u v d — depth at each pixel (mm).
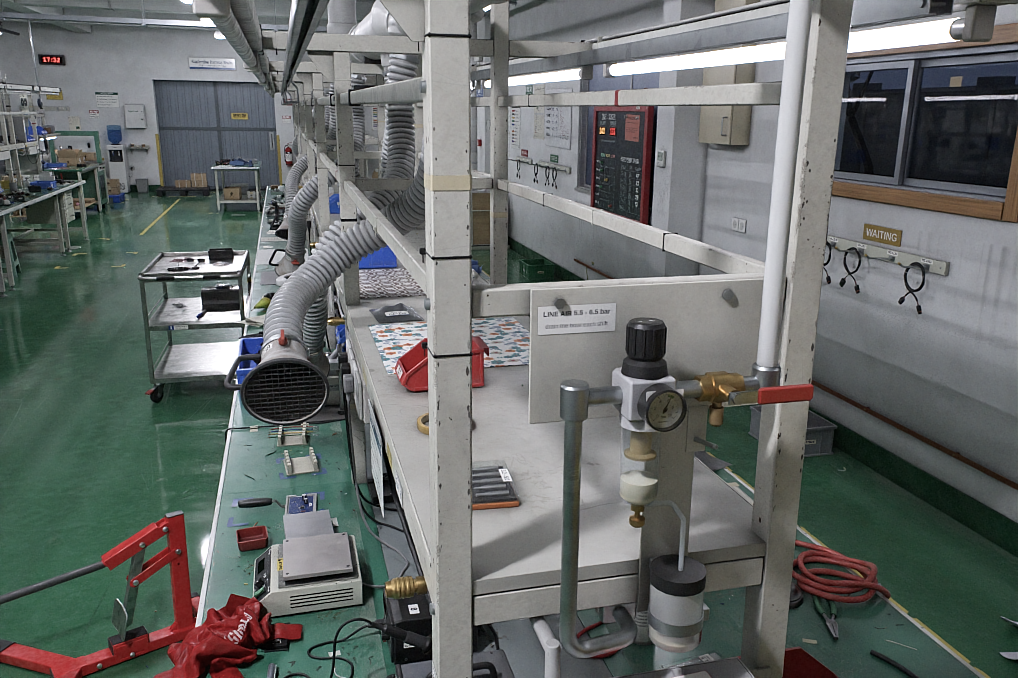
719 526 1059
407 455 1264
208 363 5620
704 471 1219
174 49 17740
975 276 3743
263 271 5380
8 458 4505
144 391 5561
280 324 1802
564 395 841
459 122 799
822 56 878
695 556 999
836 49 880
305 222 3961
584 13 8229
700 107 5911
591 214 1567
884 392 4352
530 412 889
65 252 10701
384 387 1571
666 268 6154
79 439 4761
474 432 1356
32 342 6677
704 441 926
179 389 5606
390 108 2479
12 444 4689
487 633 1694
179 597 2952
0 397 5431
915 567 3514
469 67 790
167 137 18377
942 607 3237
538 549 998
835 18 871
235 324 5333
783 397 868
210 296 5777
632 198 7097
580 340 883
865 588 1871
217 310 5630
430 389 882
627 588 984
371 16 2686
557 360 882
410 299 2297
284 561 1795
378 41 2081
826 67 882
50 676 2806
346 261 2064
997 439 3682
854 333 4553
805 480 4317
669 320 904
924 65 4066
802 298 945
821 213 924
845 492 4188
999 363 3647
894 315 4248
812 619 1755
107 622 3091
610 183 7557
